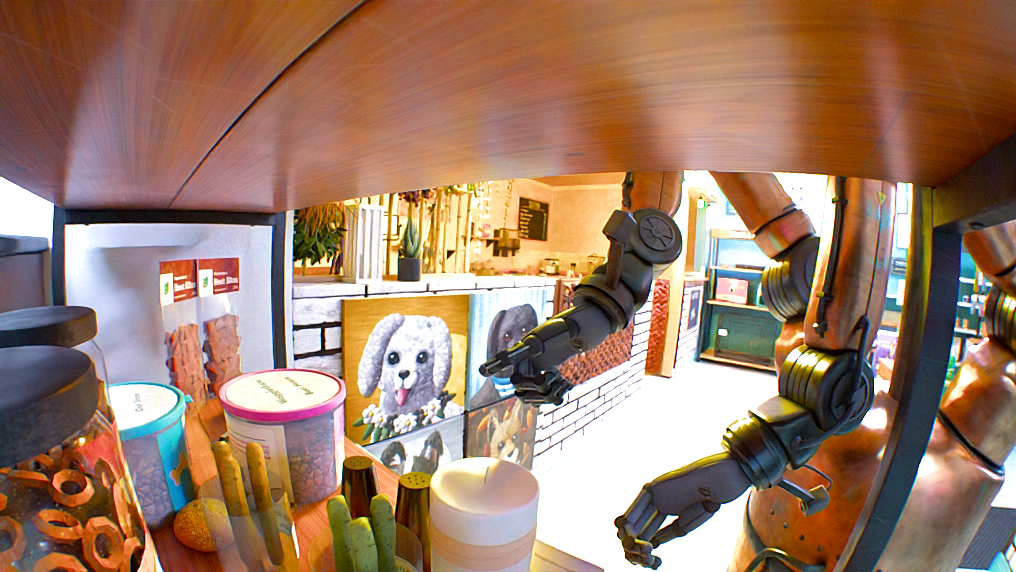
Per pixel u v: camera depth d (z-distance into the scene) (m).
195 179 0.320
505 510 0.226
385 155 0.267
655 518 0.306
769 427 0.249
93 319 0.188
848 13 0.053
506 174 0.323
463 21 0.095
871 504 0.168
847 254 0.233
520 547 0.232
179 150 0.210
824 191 3.903
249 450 0.274
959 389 0.235
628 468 2.166
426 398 1.315
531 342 0.349
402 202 4.399
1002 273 0.174
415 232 1.275
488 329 1.516
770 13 0.066
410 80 0.138
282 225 0.767
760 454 0.243
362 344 1.101
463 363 1.433
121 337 0.622
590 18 0.089
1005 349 0.183
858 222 0.227
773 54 0.084
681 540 1.480
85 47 0.065
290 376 0.484
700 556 1.355
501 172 0.316
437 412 1.362
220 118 0.163
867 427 0.296
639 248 0.381
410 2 0.085
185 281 0.569
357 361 1.094
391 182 0.383
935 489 0.199
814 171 0.182
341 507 0.225
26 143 0.116
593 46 0.104
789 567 0.316
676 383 3.827
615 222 0.326
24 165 0.150
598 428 2.528
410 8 0.088
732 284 4.496
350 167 0.308
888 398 0.347
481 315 1.476
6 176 0.156
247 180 0.349
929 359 0.144
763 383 3.791
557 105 0.159
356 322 1.078
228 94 0.134
